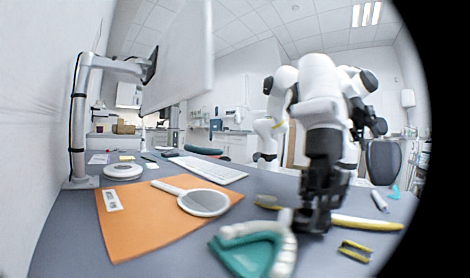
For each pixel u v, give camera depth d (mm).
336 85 141
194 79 213
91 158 563
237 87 2649
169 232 166
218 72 3093
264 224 138
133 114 3204
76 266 72
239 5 1348
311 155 158
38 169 143
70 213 164
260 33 1886
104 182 331
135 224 176
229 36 2154
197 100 3746
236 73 2657
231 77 2773
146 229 168
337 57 1583
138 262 106
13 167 79
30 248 57
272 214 203
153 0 1341
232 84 2755
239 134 2159
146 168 513
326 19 993
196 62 209
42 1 64
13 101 80
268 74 2063
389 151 367
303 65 192
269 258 96
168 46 283
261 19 1534
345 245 64
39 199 125
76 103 277
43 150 170
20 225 60
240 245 127
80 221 154
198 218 207
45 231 100
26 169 107
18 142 94
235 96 2696
